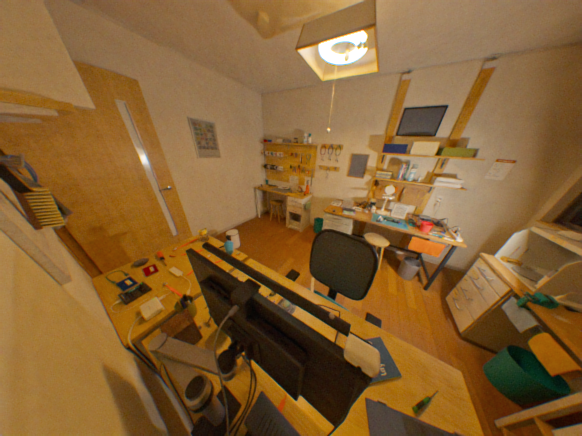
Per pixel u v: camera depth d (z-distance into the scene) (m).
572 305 0.821
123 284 0.776
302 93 2.223
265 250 2.234
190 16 1.100
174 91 1.593
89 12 1.081
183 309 0.619
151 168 1.524
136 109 1.328
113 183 1.325
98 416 0.223
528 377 0.867
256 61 1.618
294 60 1.557
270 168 2.887
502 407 0.932
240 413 0.439
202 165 2.041
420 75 1.568
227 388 0.477
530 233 1.101
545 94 1.255
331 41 0.815
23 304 0.238
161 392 0.599
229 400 0.455
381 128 1.902
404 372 0.544
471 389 0.997
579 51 1.122
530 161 1.420
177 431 0.472
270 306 0.290
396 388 0.505
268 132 2.779
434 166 1.781
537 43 1.147
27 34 0.309
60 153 1.072
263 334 0.287
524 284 0.979
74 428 0.178
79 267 0.767
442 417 0.454
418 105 1.658
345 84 1.920
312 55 0.941
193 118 1.791
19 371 0.165
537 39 1.110
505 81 1.328
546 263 1.117
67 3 1.008
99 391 0.263
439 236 1.469
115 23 1.182
